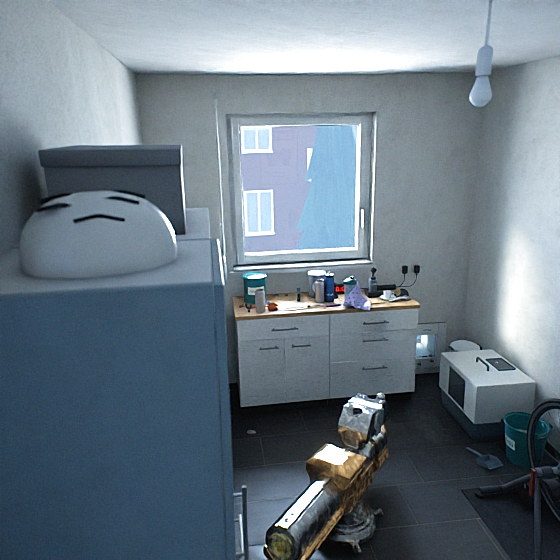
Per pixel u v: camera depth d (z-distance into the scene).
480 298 4.066
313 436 3.545
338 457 2.591
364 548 2.631
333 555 2.592
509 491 2.984
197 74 3.518
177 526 0.942
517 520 2.809
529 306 3.462
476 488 3.039
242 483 3.102
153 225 0.938
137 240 0.909
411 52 2.688
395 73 3.705
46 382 0.835
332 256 4.101
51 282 0.863
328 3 1.596
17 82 1.249
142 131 3.570
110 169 1.174
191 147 3.644
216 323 0.853
